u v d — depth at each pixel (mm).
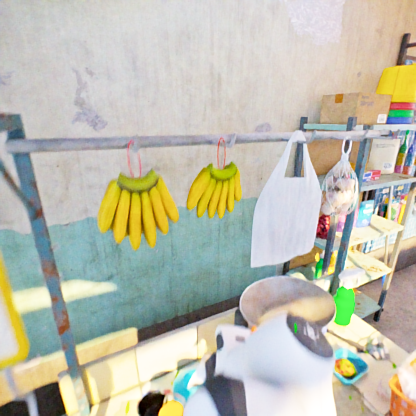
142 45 1057
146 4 1019
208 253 1546
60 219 1119
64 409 1428
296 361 294
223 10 1158
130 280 1365
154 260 1393
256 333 353
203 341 875
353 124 1252
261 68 1330
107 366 729
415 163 2043
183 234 1425
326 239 1604
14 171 993
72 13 927
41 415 1374
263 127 1447
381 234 1704
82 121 1044
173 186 1311
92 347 1387
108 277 1303
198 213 609
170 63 1126
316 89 1534
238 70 1277
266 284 830
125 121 1116
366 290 2491
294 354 295
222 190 590
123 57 1040
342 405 749
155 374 822
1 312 241
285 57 1373
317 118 1608
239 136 632
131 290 1386
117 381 762
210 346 899
